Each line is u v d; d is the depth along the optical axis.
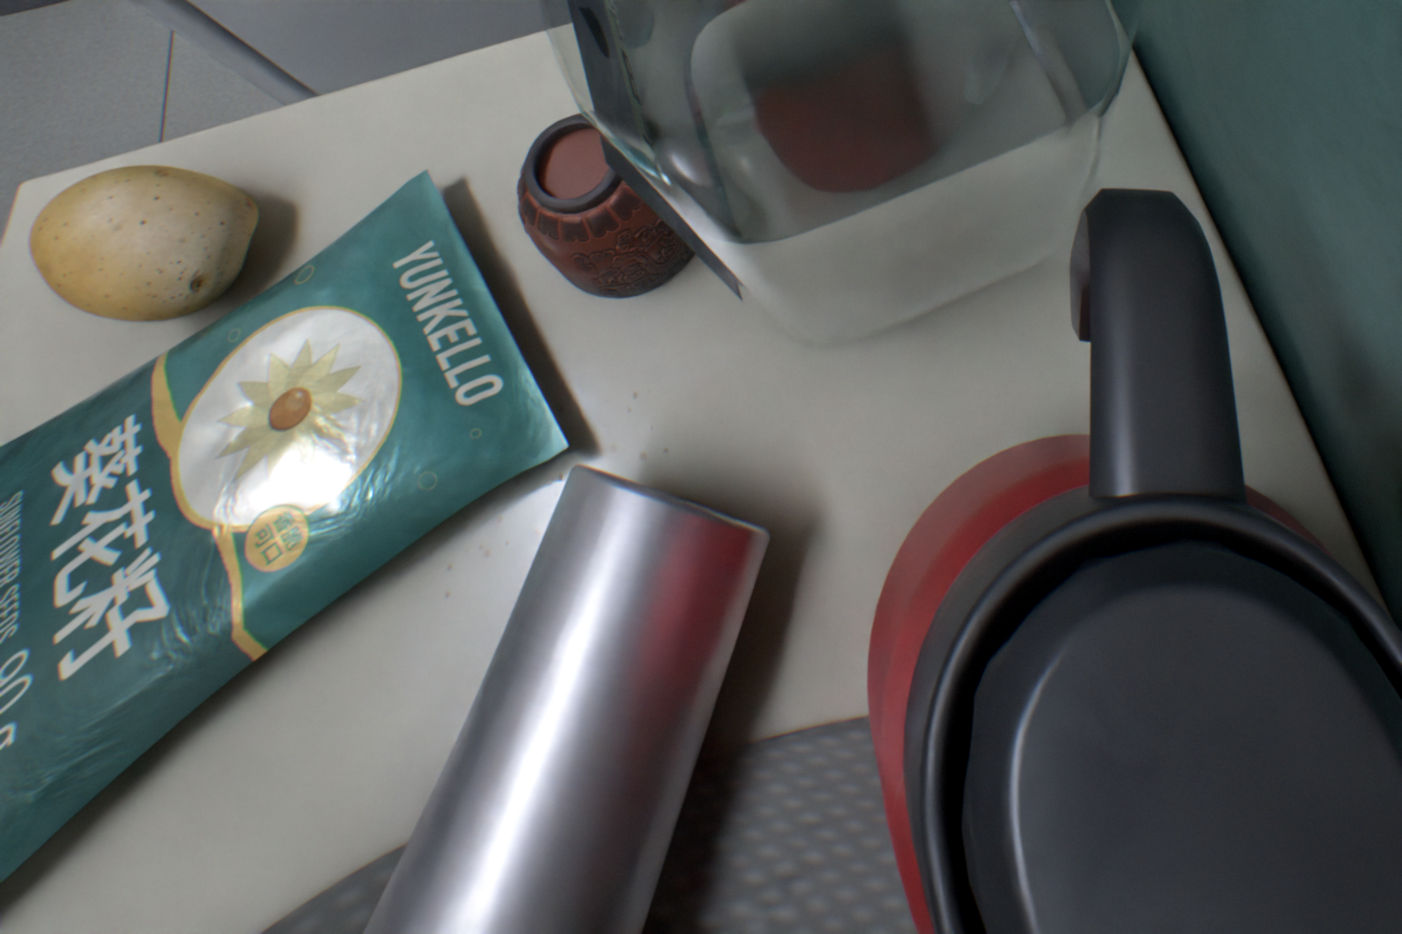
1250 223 0.395
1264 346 0.397
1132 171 0.437
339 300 0.395
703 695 0.308
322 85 0.793
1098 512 0.152
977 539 0.182
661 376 0.407
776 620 0.361
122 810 0.354
